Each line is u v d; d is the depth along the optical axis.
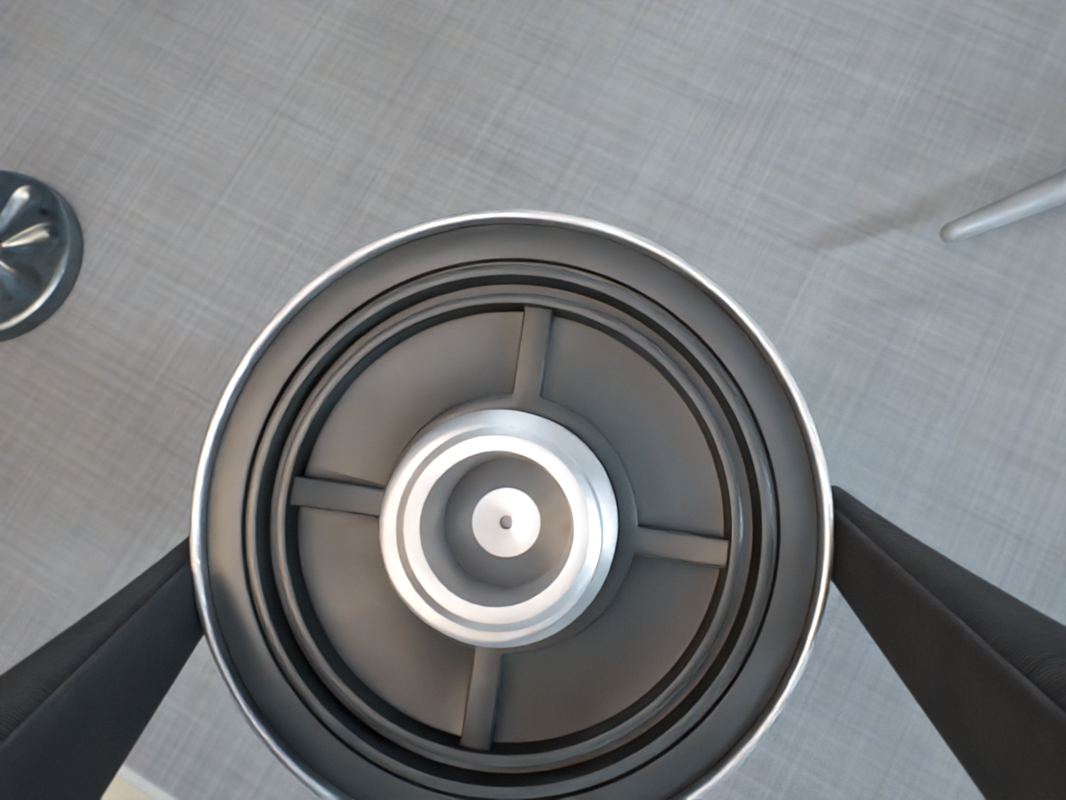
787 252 0.339
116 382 0.347
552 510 0.100
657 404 0.104
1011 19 0.354
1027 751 0.064
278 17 0.379
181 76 0.376
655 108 0.357
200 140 0.368
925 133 0.346
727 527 0.100
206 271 0.355
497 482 0.100
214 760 0.311
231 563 0.103
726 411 0.102
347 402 0.106
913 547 0.089
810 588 0.100
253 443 0.104
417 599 0.084
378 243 0.105
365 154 0.361
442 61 0.369
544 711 0.101
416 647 0.102
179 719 0.316
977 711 0.071
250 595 0.102
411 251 0.106
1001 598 0.076
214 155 0.366
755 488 0.100
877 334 0.329
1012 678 0.065
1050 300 0.327
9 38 0.387
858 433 0.321
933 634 0.078
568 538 0.101
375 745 0.097
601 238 0.106
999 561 0.308
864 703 0.300
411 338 0.106
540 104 0.361
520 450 0.085
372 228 0.354
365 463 0.105
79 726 0.075
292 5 0.380
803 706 0.302
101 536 0.333
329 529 0.104
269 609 0.099
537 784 0.096
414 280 0.107
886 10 0.359
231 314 0.350
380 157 0.361
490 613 0.083
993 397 0.321
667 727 0.096
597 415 0.104
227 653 0.101
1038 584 0.305
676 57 0.361
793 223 0.341
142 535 0.332
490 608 0.083
